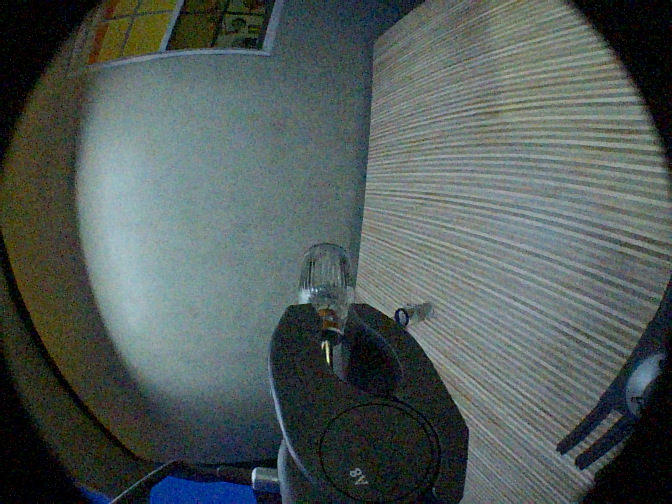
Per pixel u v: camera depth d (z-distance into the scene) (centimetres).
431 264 48.8
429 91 40.7
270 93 55.7
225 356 77.2
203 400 78.5
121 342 54.9
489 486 20.5
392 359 9.0
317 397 6.4
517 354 26.3
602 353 11.5
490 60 22.7
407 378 7.5
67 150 27.5
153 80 36.4
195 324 68.5
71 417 34.3
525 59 16.3
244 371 82.9
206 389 77.6
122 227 47.8
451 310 42.8
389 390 8.6
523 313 26.4
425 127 45.2
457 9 22.3
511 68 19.7
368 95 68.2
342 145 71.4
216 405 82.3
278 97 57.2
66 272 37.6
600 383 10.4
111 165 39.7
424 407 6.1
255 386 87.7
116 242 47.7
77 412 40.3
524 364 24.4
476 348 35.4
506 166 27.9
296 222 73.8
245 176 62.3
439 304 46.3
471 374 35.5
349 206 79.8
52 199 28.6
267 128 59.8
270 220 70.0
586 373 13.1
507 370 27.5
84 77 20.9
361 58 61.3
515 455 19.2
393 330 10.7
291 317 11.4
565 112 14.3
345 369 13.8
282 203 69.9
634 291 8.4
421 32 35.3
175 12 27.4
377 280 71.4
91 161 34.8
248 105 54.5
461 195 39.0
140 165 45.4
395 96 53.2
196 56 39.6
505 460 20.6
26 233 23.2
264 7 40.4
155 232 54.2
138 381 61.2
